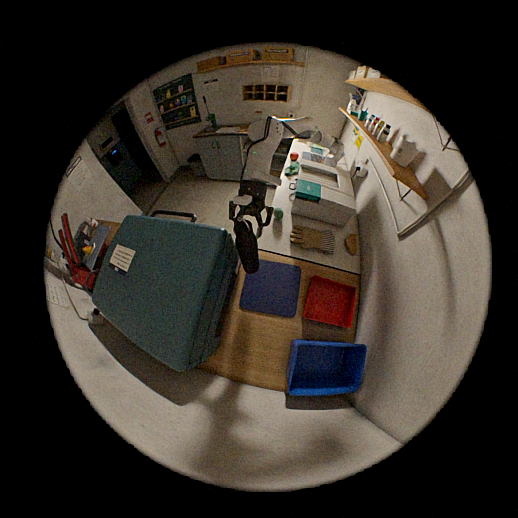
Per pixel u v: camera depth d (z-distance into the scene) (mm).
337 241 739
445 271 195
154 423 122
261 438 195
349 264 695
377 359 373
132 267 337
